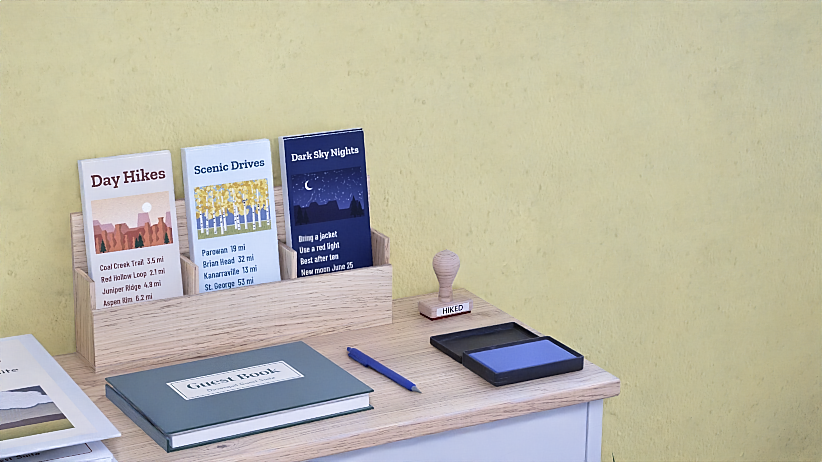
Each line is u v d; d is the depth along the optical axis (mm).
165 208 1939
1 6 1845
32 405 1732
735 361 2451
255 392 1810
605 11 2200
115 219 1914
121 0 1904
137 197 1923
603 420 2368
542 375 1908
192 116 1978
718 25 2287
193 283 1942
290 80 2022
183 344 1946
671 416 2422
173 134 1972
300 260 2020
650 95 2265
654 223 2322
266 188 1992
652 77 2259
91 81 1912
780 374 2497
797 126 2393
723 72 2311
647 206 2309
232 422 1750
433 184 2148
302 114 2041
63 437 1661
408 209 2141
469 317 2089
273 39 1999
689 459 2458
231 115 1999
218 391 1810
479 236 2199
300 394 1806
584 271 2289
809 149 2414
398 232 2142
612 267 2308
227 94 1990
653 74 2259
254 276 1996
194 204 1954
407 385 1871
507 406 1850
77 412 1717
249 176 1981
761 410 2498
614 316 2331
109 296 1920
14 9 1852
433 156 2138
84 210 1904
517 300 2251
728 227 2383
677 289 2369
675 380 2409
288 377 1848
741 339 2446
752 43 2321
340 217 2038
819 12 2360
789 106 2378
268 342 1996
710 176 2346
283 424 1780
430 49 2097
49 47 1881
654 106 2273
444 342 2001
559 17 2170
